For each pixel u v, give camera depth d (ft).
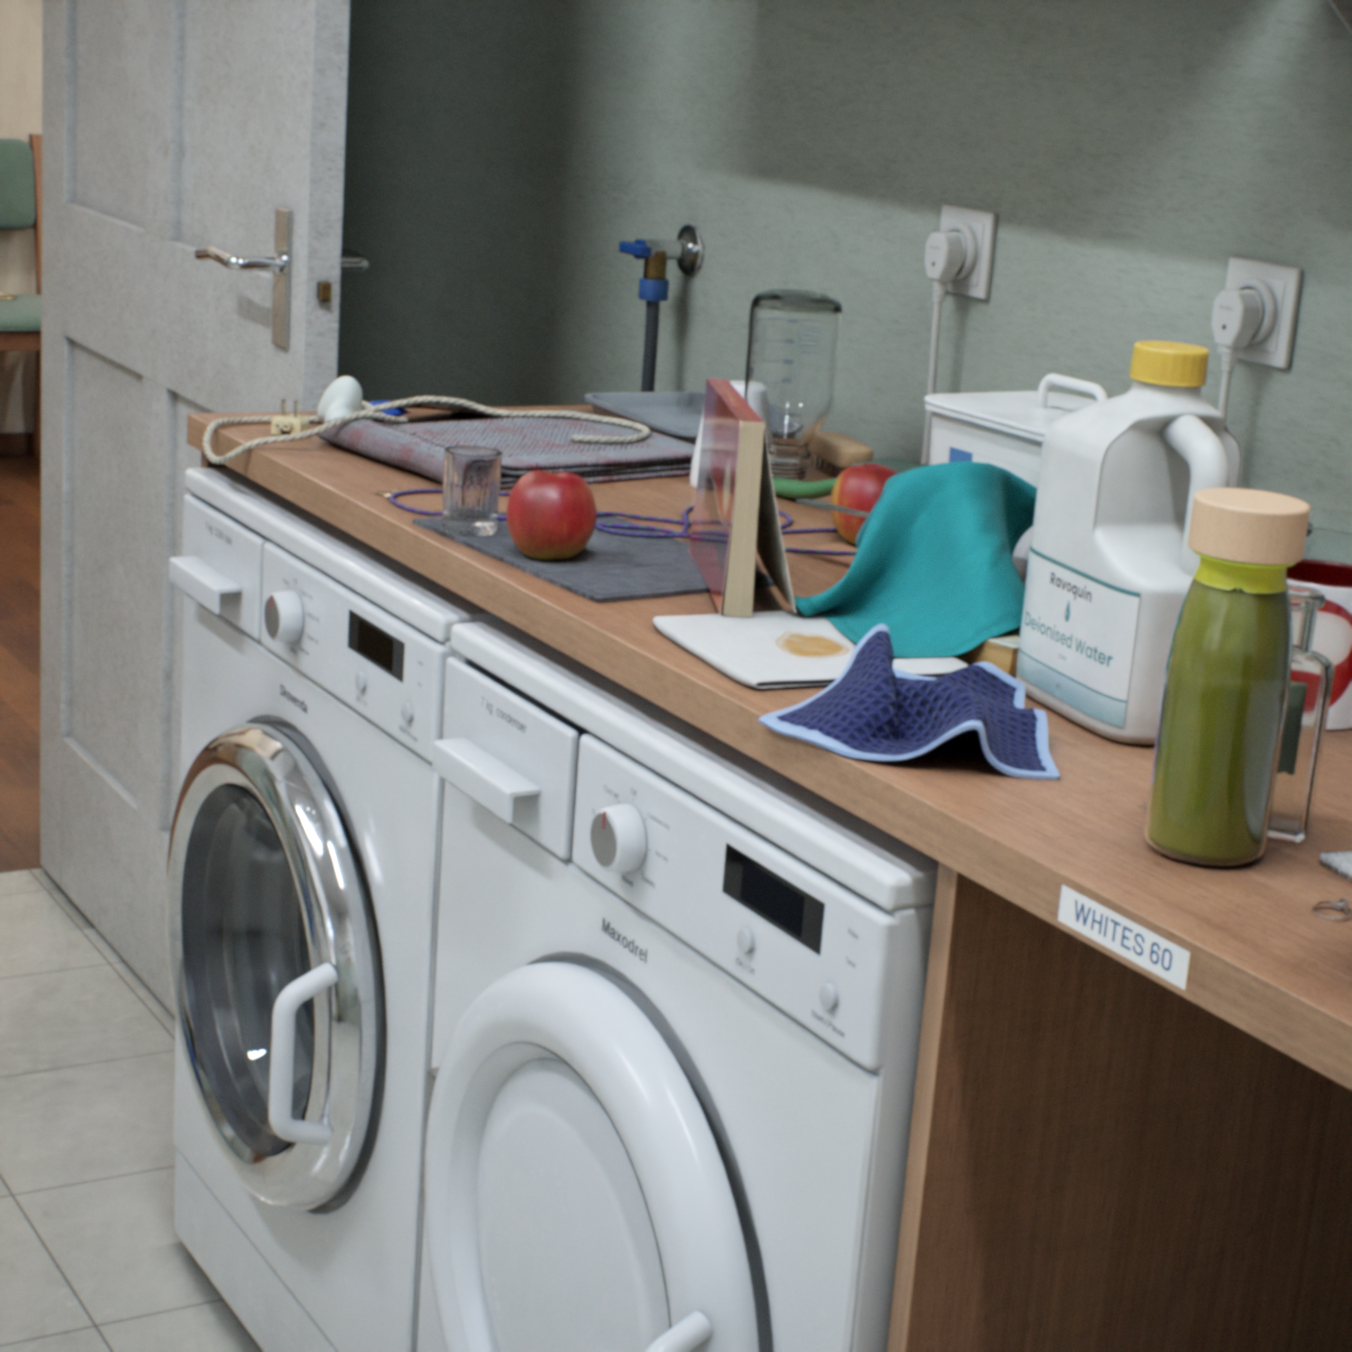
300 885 6.905
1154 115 6.801
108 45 10.414
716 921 5.216
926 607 5.726
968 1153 4.823
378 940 6.923
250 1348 8.072
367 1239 7.086
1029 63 7.248
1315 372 6.351
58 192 11.027
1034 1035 4.826
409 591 6.559
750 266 8.645
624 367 9.475
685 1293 5.176
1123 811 4.626
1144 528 5.099
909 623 5.716
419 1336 6.809
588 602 5.900
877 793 4.731
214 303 9.414
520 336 10.213
